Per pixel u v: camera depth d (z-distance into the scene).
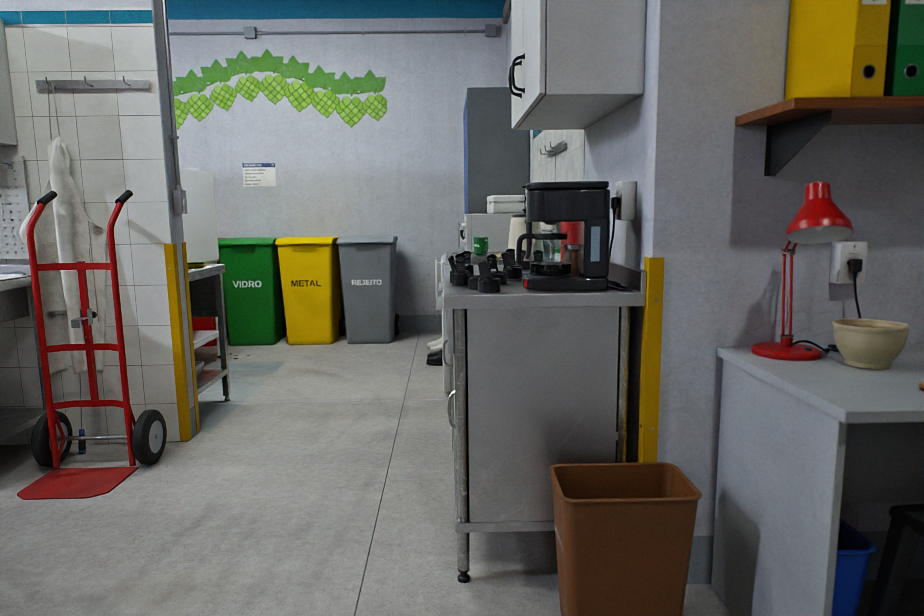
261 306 5.546
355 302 5.553
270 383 4.349
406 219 6.020
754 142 1.757
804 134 1.591
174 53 5.753
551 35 1.799
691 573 1.949
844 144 1.763
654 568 1.640
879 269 1.818
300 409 3.761
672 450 1.888
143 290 3.130
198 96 5.813
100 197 3.059
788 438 1.485
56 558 2.152
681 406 1.868
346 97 5.840
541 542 2.215
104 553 2.180
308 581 1.998
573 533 1.615
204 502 2.558
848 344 1.563
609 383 1.890
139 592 1.951
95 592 1.954
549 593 1.919
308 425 3.474
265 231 6.010
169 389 3.209
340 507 2.499
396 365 4.816
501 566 2.068
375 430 3.380
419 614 1.827
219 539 2.264
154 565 2.101
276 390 4.174
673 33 1.709
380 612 1.838
